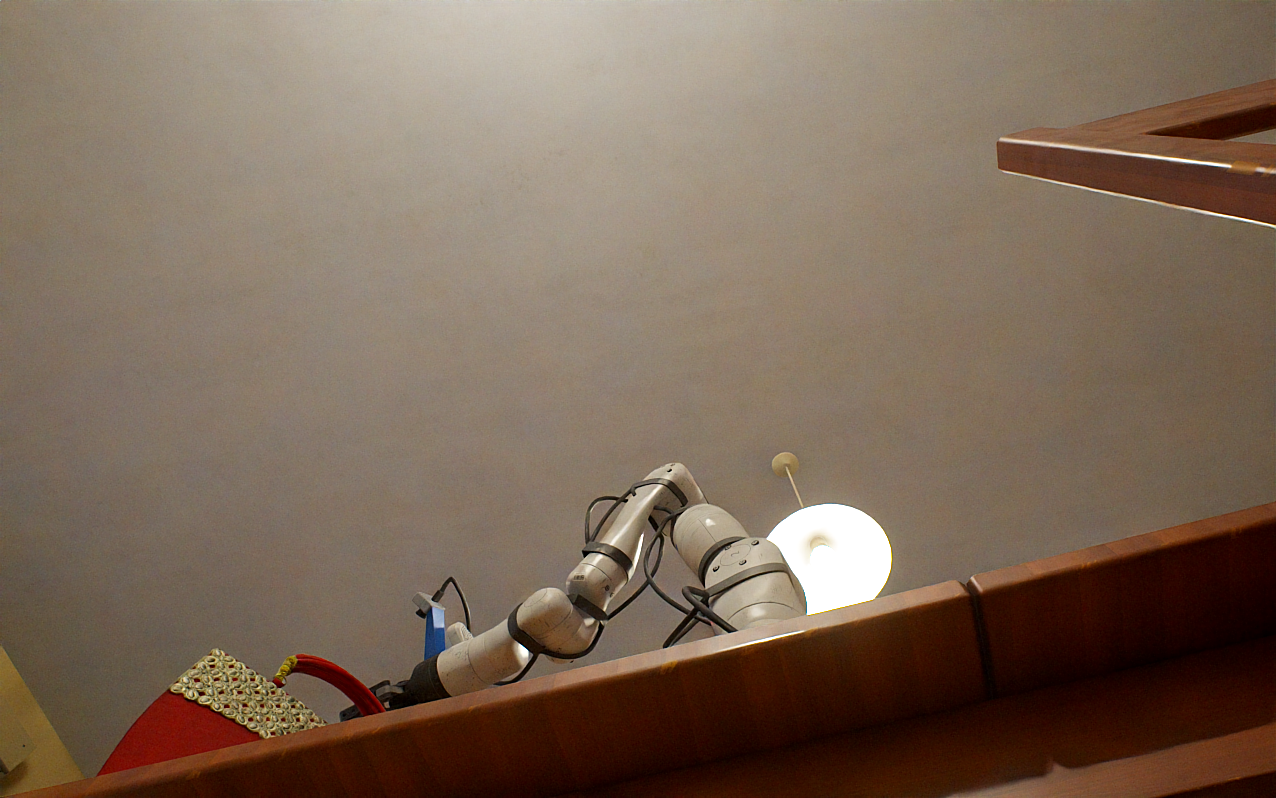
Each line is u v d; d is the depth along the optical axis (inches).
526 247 87.21
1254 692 16.72
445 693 40.74
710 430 93.61
